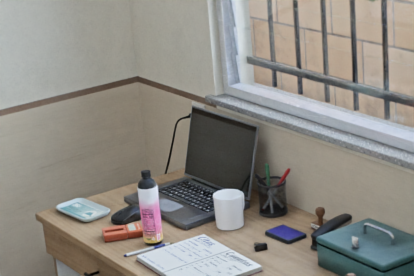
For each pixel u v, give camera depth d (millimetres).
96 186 3820
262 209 3171
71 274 3419
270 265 2828
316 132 2994
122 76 3766
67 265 3253
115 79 3754
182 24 3462
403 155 2757
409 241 2696
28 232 3715
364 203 2938
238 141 3228
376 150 2809
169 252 2925
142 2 3634
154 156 3855
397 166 2785
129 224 3112
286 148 3171
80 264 3169
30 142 3634
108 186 3847
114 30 3703
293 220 3095
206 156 3357
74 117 3702
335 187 3026
